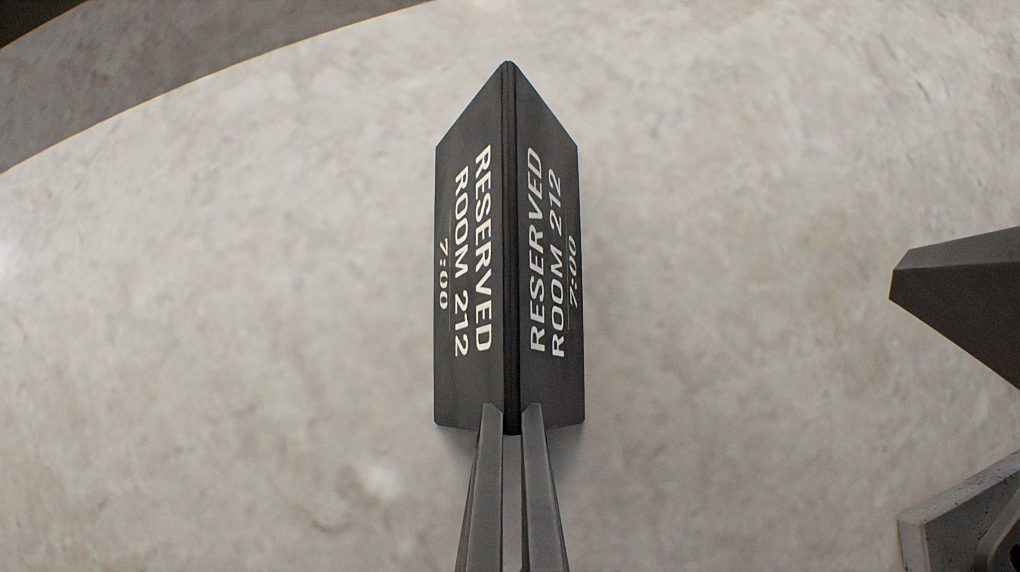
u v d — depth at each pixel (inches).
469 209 7.18
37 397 8.36
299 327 8.50
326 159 8.76
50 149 8.81
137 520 8.18
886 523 8.20
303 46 8.97
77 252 8.62
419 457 8.32
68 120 8.87
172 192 8.72
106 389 8.39
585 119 8.84
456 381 7.42
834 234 8.68
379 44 8.97
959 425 8.36
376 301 8.55
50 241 8.64
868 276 8.61
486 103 6.77
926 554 7.48
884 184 8.77
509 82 6.35
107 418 8.34
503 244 6.19
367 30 9.00
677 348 8.49
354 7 9.04
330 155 8.77
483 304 6.63
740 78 8.94
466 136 7.39
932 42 9.09
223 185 8.73
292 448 8.32
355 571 8.15
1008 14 9.23
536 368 6.51
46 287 8.56
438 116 8.84
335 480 8.28
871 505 8.24
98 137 8.83
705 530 8.22
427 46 8.96
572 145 8.44
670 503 8.26
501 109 6.37
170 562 8.12
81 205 8.70
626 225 8.67
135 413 8.36
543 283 6.87
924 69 9.02
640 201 8.71
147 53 8.99
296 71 8.92
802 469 8.31
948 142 8.87
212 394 8.40
